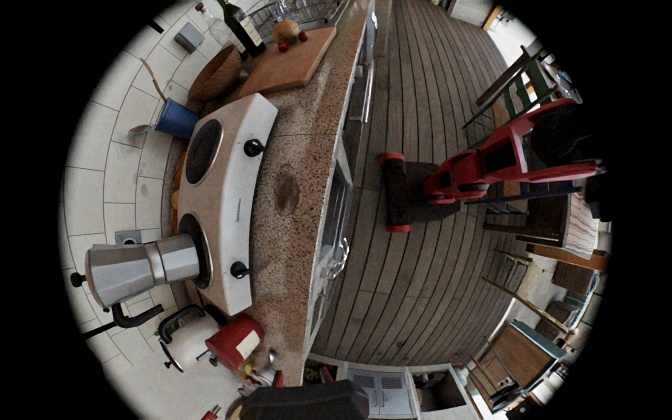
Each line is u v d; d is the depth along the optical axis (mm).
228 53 153
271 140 220
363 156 1041
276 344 264
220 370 445
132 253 65
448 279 962
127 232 132
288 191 219
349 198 706
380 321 1113
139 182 160
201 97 180
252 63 221
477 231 871
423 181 731
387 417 453
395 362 1113
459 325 934
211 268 178
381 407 577
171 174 267
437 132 878
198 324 223
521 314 665
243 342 193
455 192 443
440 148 893
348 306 1160
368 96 330
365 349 1170
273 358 250
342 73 181
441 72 723
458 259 932
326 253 477
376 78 915
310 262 221
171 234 308
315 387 68
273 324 255
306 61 170
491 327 814
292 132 211
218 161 161
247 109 146
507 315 747
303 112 204
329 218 613
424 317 1025
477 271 885
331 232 616
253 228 239
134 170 134
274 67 185
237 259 207
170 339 129
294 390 62
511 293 475
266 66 189
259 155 206
